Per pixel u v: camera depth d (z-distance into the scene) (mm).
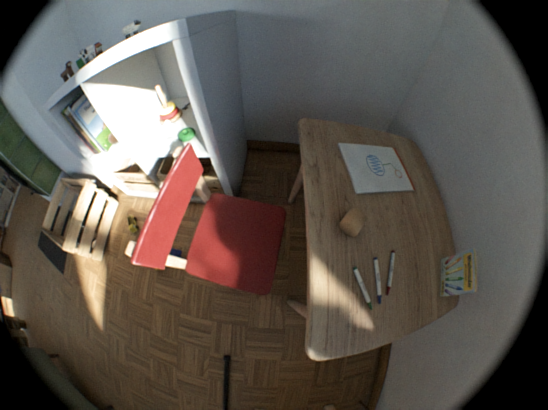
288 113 765
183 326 552
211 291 642
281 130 871
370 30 331
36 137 292
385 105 609
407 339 356
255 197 861
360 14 288
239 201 539
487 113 139
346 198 324
